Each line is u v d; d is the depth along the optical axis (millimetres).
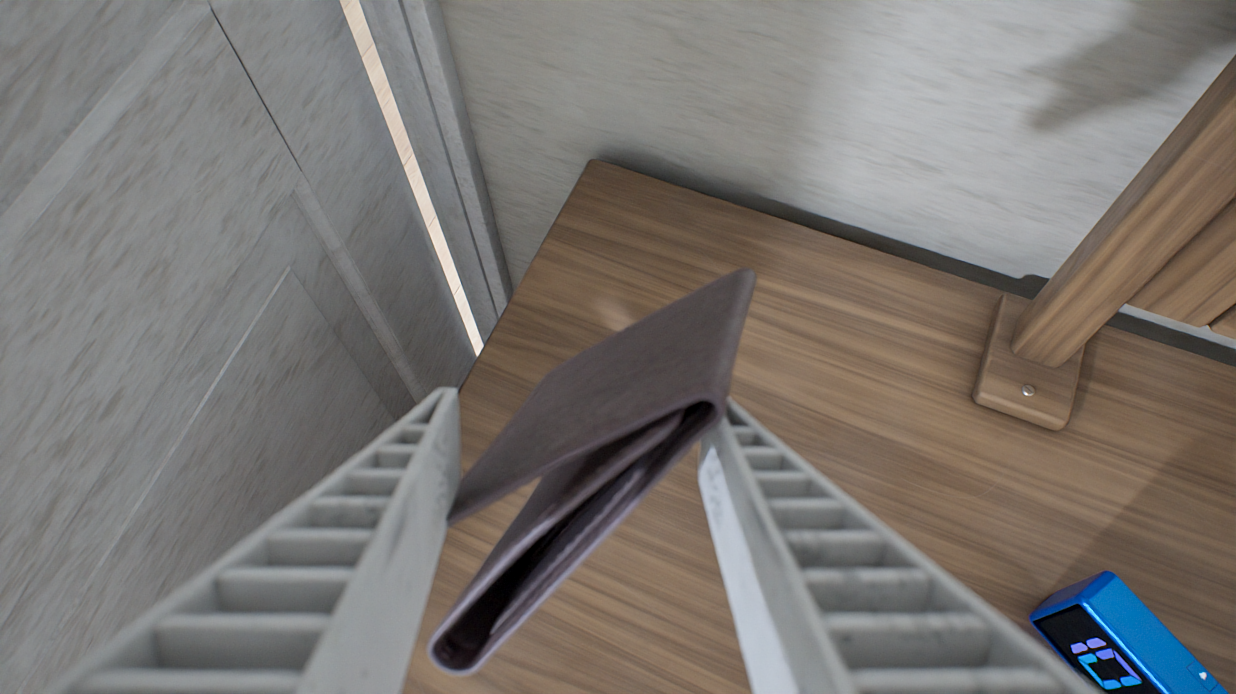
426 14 601
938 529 512
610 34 566
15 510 487
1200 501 514
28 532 501
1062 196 524
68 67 442
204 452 648
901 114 521
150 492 601
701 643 486
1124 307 584
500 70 645
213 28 520
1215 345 578
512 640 490
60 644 560
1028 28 438
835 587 101
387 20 637
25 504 493
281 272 678
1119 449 531
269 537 108
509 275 943
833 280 595
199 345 617
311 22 608
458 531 521
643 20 543
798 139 577
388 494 128
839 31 488
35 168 443
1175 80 428
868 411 549
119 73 474
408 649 121
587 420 159
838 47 498
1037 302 523
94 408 522
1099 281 459
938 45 469
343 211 728
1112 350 563
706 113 592
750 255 607
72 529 551
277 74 590
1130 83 440
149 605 640
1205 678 406
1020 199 540
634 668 481
